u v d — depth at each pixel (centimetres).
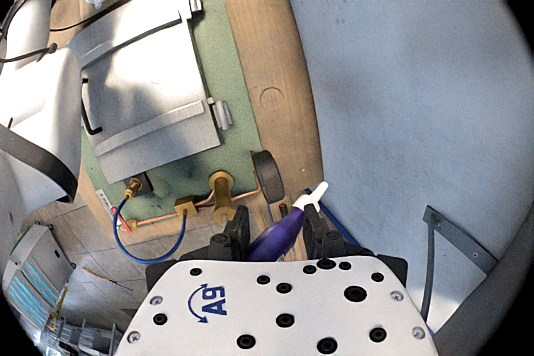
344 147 40.0
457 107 12.2
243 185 48.5
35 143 6.9
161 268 8.3
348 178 41.9
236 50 37.1
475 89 9.1
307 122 48.0
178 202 43.8
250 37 37.7
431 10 9.8
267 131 46.4
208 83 38.3
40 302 46.0
